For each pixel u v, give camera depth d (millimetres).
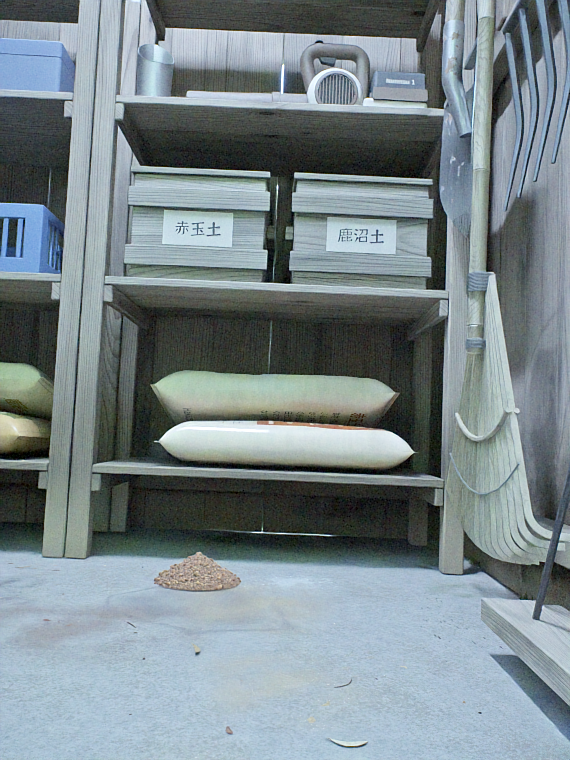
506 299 1305
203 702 661
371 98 1487
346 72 1481
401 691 711
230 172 1392
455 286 1357
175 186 1396
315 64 1838
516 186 1277
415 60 1840
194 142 1563
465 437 1112
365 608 1040
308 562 1381
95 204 1367
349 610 1024
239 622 936
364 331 1783
